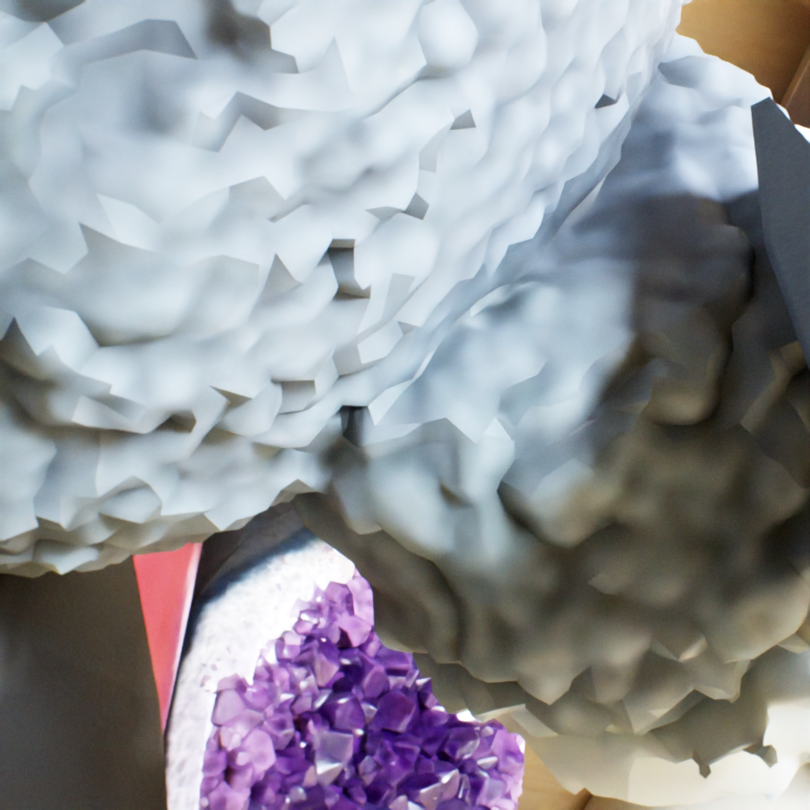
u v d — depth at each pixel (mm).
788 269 97
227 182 84
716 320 111
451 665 114
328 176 88
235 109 83
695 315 110
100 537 99
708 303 111
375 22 85
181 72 82
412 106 91
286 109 83
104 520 98
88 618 133
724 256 113
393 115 90
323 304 94
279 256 89
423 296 100
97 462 93
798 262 97
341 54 84
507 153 100
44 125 80
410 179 92
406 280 97
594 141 112
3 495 91
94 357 87
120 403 89
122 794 130
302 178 87
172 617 278
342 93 85
